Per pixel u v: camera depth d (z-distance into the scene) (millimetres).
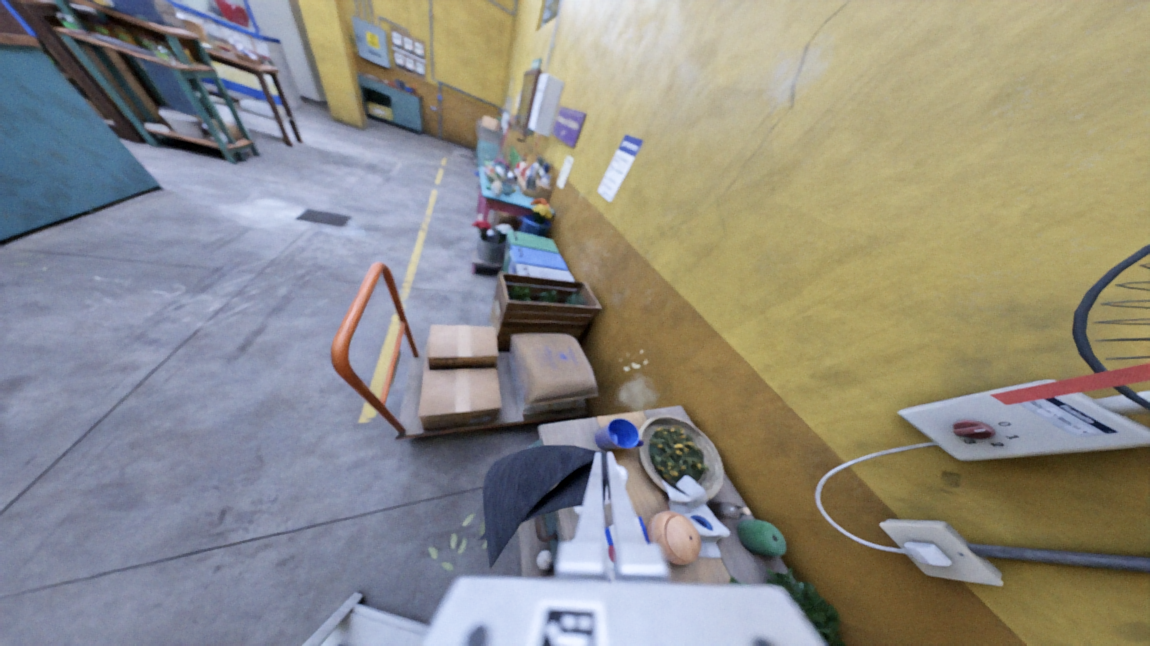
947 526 402
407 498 988
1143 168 303
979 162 399
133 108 2070
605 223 1419
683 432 742
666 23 1056
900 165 471
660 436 708
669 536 480
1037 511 347
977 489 387
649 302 1064
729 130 780
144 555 709
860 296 510
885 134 490
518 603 72
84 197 1415
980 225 396
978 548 374
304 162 2817
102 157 1477
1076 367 330
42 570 646
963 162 412
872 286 495
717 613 68
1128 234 308
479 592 76
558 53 2322
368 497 953
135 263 1321
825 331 555
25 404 841
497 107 5790
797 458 588
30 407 840
